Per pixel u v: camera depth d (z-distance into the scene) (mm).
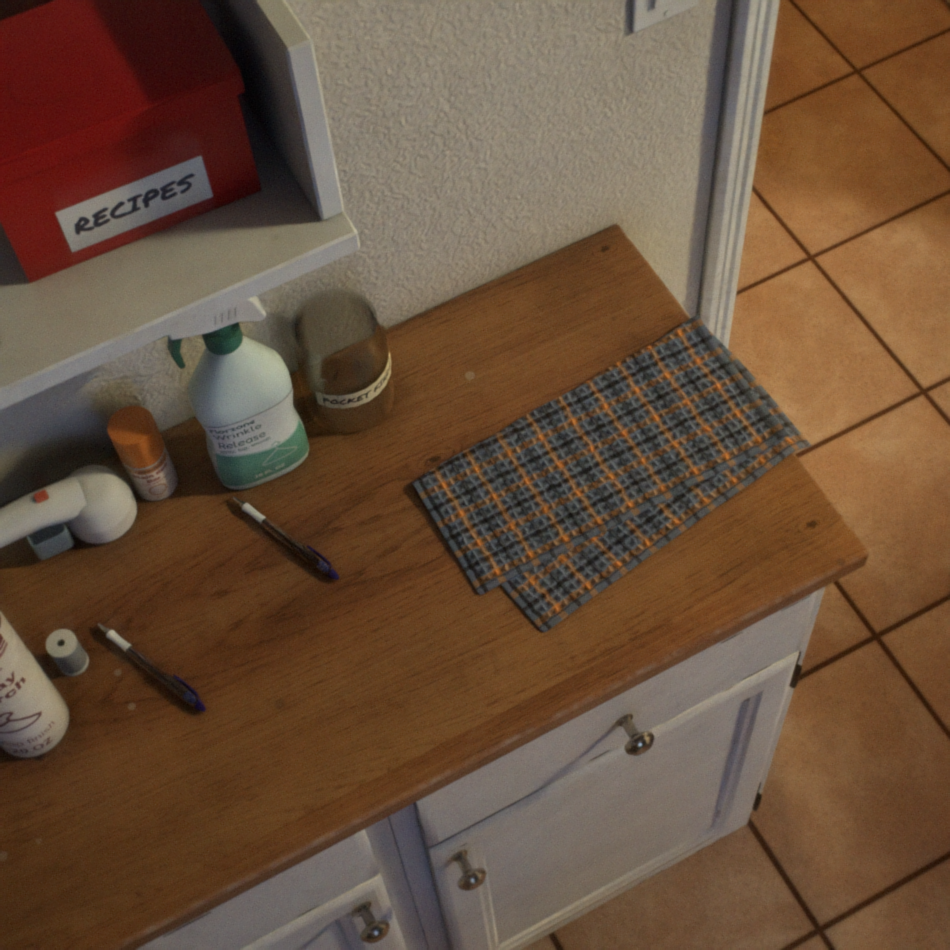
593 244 1644
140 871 1329
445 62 1349
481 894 1754
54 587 1472
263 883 1389
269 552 1479
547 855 1785
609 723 1507
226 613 1449
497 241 1584
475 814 1524
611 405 1535
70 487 1445
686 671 1498
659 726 1608
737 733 1771
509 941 1994
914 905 2164
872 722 2302
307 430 1546
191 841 1340
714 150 1645
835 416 2572
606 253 1637
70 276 1073
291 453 1495
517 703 1387
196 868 1328
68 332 1049
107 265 1076
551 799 1604
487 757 1371
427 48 1326
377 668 1412
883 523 2467
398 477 1513
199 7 1031
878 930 2150
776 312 2685
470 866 1587
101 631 1446
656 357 1554
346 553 1473
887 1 3045
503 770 1465
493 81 1397
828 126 2891
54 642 1395
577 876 1919
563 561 1453
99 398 1473
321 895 1489
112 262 1077
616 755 1600
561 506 1480
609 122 1523
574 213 1611
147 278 1069
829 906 2170
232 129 1044
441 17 1306
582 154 1541
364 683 1405
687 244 1761
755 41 1515
